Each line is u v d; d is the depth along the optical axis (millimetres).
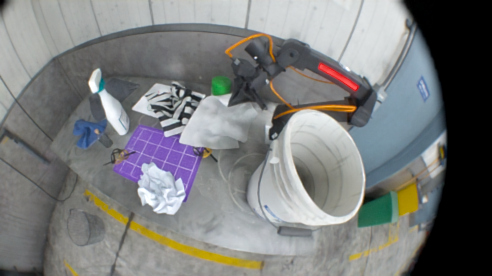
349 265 594
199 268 898
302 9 243
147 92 657
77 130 467
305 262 816
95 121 568
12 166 412
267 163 274
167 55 598
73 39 530
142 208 381
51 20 322
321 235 940
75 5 297
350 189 170
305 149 320
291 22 305
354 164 180
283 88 555
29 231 495
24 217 486
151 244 1000
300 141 309
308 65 233
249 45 282
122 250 933
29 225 528
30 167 695
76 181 1249
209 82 678
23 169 592
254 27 380
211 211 382
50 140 974
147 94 648
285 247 307
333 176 242
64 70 851
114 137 517
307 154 324
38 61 530
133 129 536
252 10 325
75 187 1215
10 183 382
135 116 573
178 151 481
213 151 485
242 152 482
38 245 556
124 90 679
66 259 701
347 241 800
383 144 528
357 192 144
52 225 883
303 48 209
